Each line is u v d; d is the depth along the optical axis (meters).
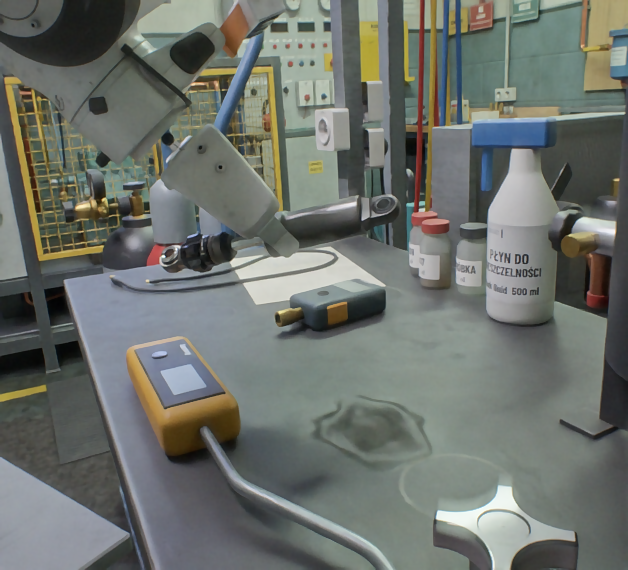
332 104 3.689
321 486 0.407
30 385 2.607
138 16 0.383
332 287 0.724
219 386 0.476
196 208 3.063
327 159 3.539
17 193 2.510
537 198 0.621
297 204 3.525
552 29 3.390
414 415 0.486
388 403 0.508
